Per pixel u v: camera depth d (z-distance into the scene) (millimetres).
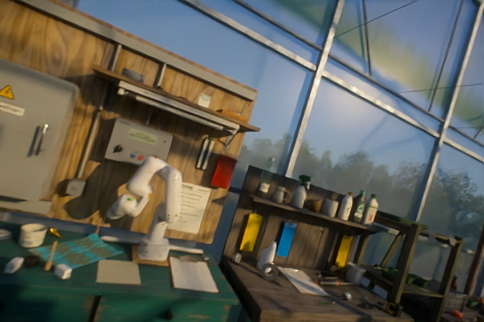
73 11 1256
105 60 1329
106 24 1314
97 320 974
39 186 1148
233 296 1201
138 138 1350
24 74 1085
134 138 1343
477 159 2874
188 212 1582
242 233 1717
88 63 1303
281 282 1531
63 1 1286
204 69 1524
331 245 2024
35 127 1119
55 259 1054
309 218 1913
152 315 1051
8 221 1345
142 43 1358
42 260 1024
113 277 1054
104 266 1114
